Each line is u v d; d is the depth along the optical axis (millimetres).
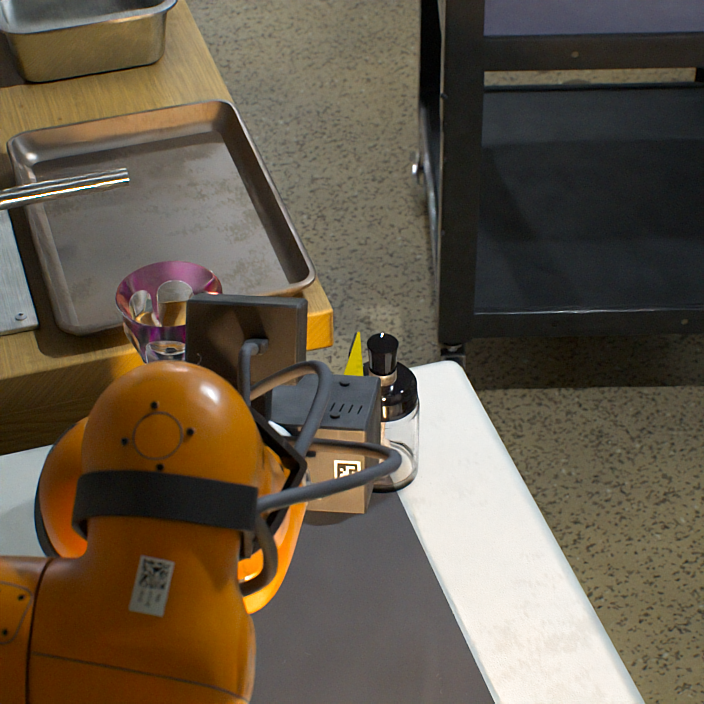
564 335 2731
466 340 2728
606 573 2557
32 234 1638
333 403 1058
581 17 2452
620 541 2606
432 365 1579
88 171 1761
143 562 707
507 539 1412
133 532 711
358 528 1417
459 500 1446
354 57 3671
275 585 956
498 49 2402
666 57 2417
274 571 760
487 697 1285
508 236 2861
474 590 1371
